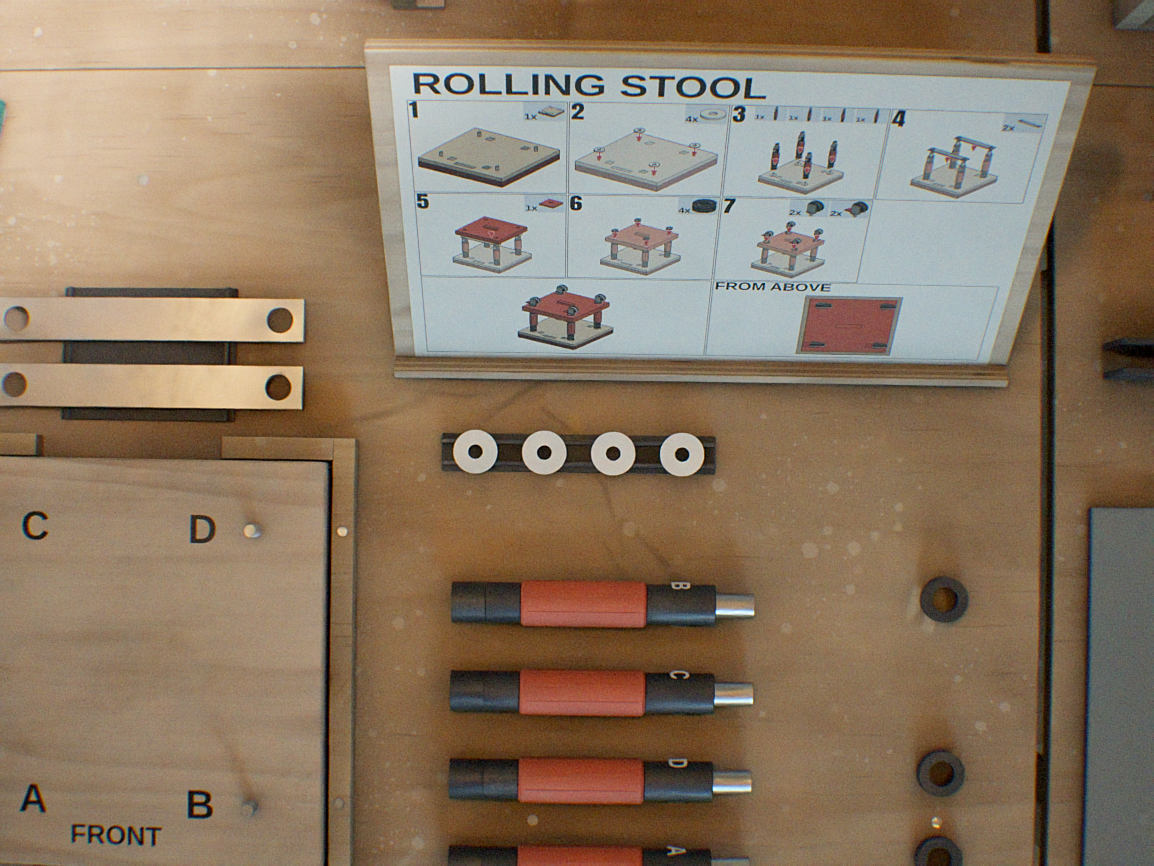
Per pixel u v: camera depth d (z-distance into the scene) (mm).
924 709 1427
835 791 1424
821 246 1315
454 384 1438
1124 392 1439
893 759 1425
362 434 1436
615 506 1434
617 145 1235
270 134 1446
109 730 1376
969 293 1355
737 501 1434
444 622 1429
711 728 1426
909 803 1423
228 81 1448
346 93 1448
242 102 1447
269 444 1413
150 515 1384
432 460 1435
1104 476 1436
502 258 1330
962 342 1402
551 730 1425
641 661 1428
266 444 1413
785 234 1305
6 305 1423
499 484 1434
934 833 1422
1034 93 1188
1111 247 1444
